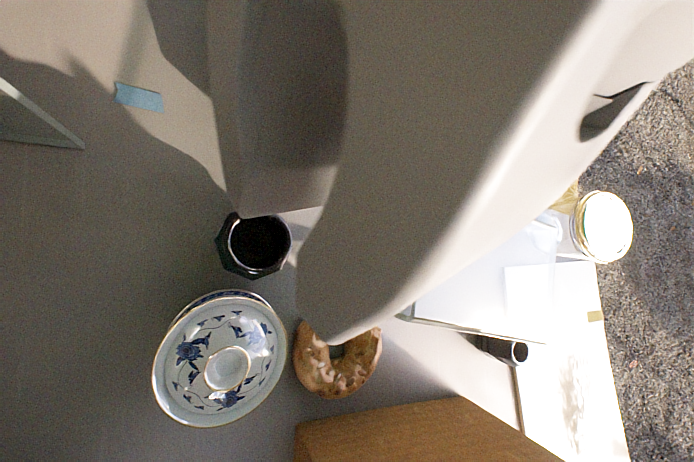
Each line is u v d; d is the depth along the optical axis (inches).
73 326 8.74
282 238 9.23
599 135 2.77
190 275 9.83
